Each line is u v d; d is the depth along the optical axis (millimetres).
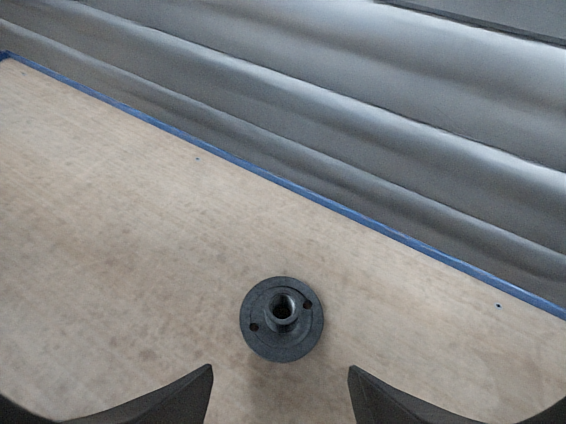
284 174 396
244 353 165
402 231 354
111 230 209
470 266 194
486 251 309
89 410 147
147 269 193
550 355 170
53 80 317
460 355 169
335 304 184
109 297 181
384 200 333
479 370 164
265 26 262
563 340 176
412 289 191
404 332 175
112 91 479
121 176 240
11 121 275
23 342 164
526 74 190
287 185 235
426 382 160
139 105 465
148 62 379
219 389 154
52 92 304
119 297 181
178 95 401
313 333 167
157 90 413
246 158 415
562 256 272
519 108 206
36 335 167
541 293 310
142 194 229
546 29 171
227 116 378
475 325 179
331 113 288
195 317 176
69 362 159
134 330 170
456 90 218
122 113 288
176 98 404
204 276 191
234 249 204
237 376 158
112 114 287
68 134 267
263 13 253
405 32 208
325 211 226
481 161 245
